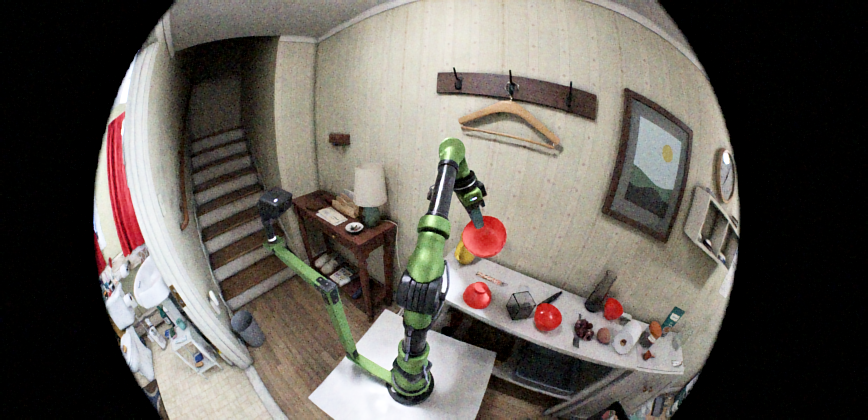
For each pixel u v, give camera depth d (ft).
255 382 2.495
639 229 1.552
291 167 4.836
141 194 0.743
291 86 3.884
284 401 2.403
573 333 1.835
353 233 3.734
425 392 1.708
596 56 1.227
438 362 2.192
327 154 5.000
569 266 2.464
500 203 2.864
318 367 3.414
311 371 3.278
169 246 1.353
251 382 2.448
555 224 2.446
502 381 3.337
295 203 4.740
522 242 2.846
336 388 1.720
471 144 2.803
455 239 3.576
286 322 4.284
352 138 4.216
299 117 4.479
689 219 0.824
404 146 3.504
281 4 1.567
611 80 1.252
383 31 2.756
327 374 3.313
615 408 1.000
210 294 2.496
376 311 5.137
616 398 1.141
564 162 2.108
